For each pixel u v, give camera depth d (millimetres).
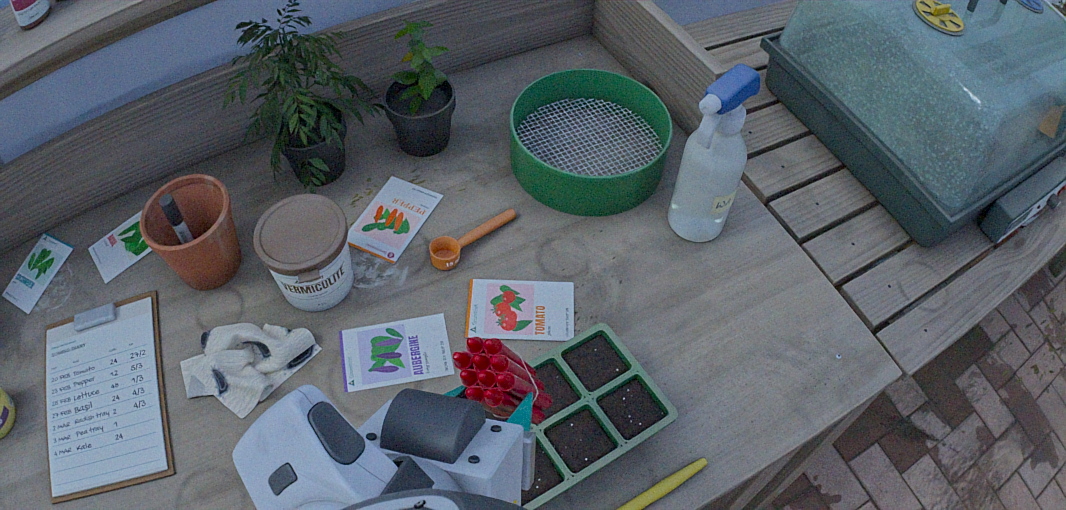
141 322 727
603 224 846
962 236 929
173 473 631
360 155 900
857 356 749
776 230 852
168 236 748
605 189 813
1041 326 1790
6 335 708
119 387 677
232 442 661
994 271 893
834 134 980
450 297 776
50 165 742
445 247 808
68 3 585
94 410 657
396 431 357
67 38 554
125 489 617
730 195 772
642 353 744
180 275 737
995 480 1501
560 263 809
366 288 779
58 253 784
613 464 670
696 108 897
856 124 919
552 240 828
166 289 765
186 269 717
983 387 1669
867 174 949
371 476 301
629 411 649
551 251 819
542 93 919
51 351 694
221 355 685
